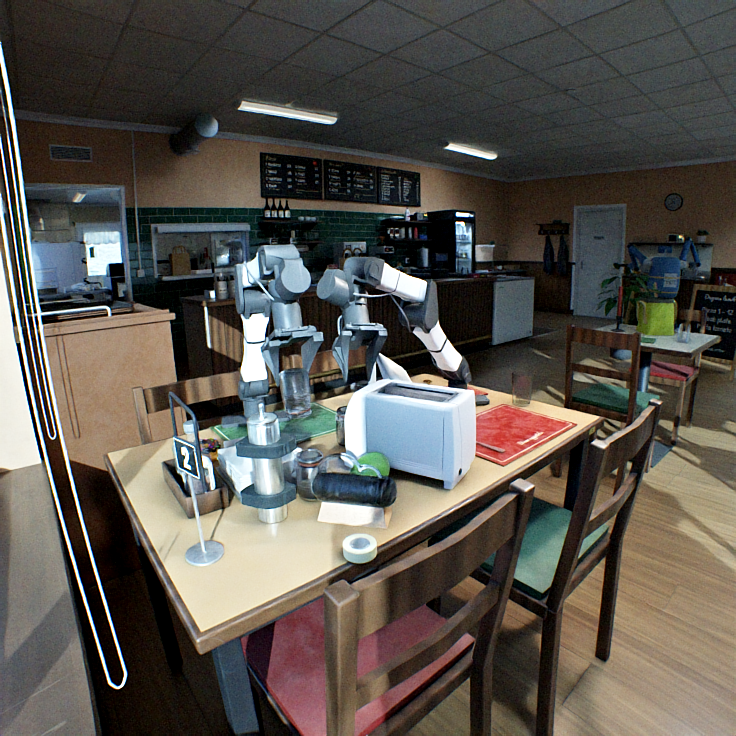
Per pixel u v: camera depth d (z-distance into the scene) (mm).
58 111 3942
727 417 3109
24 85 3328
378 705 694
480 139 6026
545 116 4849
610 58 3231
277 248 889
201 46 2959
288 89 3973
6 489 1136
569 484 1320
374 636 852
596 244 8199
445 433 880
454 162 7680
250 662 794
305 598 629
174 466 959
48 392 1382
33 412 1756
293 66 3450
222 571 659
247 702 622
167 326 1637
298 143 5980
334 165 6418
